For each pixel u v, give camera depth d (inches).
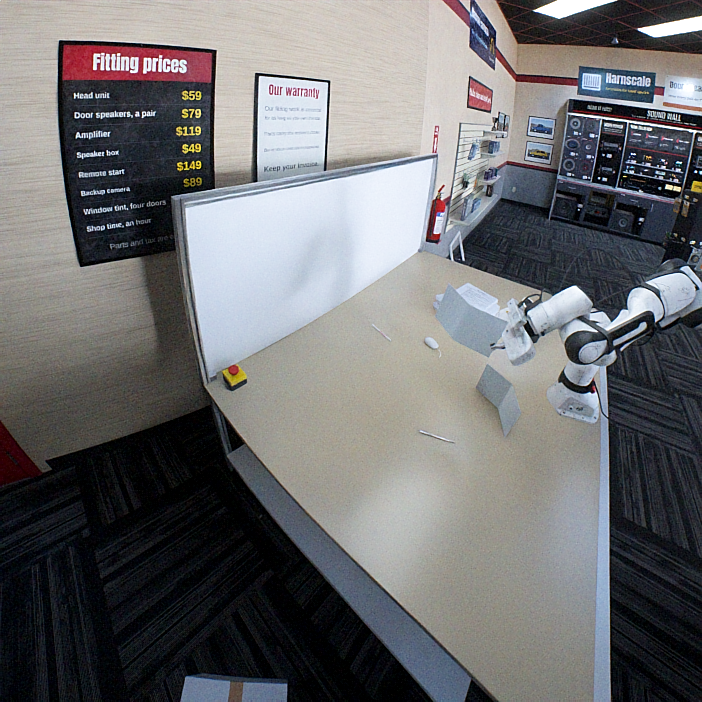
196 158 44.35
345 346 45.61
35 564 17.08
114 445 40.01
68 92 30.74
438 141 95.66
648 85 142.38
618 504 24.99
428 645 12.69
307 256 47.49
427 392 35.20
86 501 28.48
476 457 23.96
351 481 22.81
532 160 218.22
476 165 141.02
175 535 27.50
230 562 24.98
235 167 49.49
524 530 14.69
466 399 33.02
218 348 37.40
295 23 51.01
